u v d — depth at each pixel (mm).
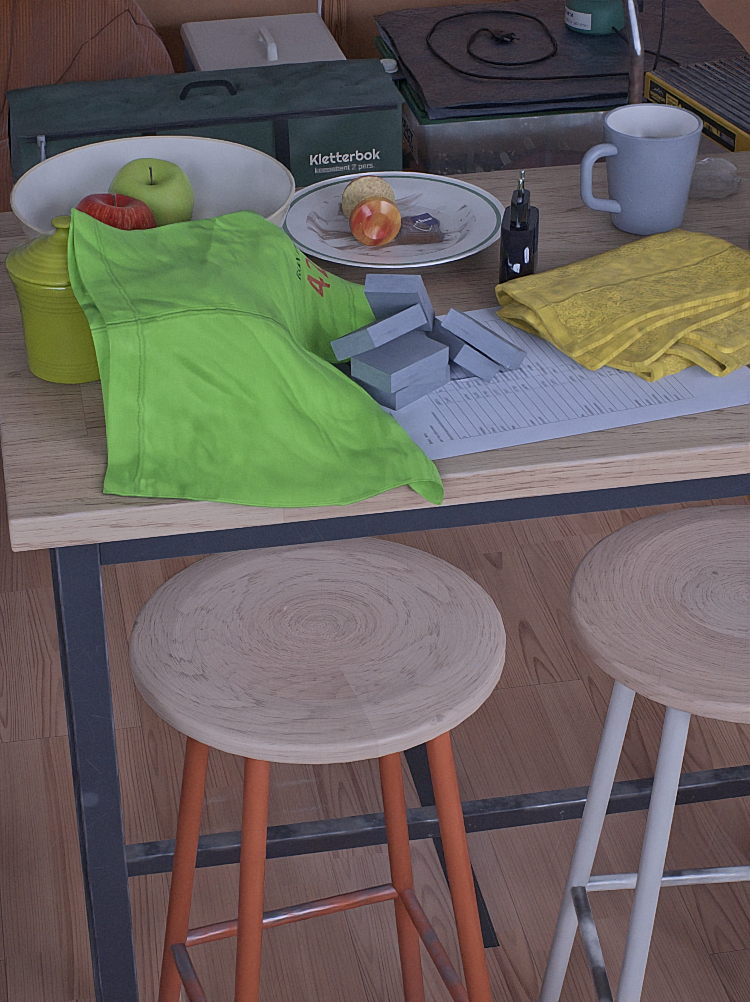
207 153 1861
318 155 3342
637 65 3077
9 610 3021
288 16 4128
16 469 1528
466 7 4134
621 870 2548
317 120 3315
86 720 1601
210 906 2501
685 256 1736
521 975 2401
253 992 1865
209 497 1490
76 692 1587
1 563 3123
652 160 1804
